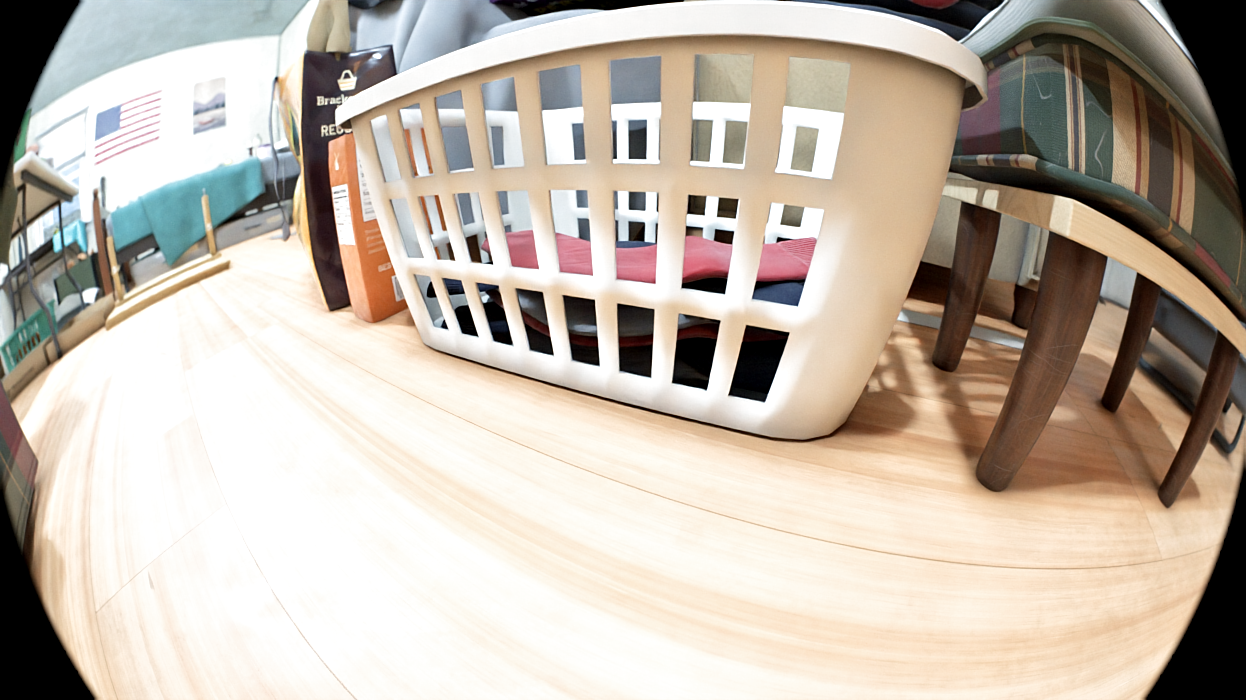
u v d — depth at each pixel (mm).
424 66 206
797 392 237
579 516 210
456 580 165
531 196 244
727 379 254
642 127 543
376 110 257
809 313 207
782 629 140
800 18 122
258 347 395
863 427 270
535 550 187
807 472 233
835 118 402
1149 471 111
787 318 215
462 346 360
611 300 261
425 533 190
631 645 140
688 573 174
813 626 138
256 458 219
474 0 546
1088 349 365
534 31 171
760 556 180
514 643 138
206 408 263
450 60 197
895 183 154
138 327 490
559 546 190
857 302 194
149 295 668
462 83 217
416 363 366
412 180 280
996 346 387
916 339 409
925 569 150
